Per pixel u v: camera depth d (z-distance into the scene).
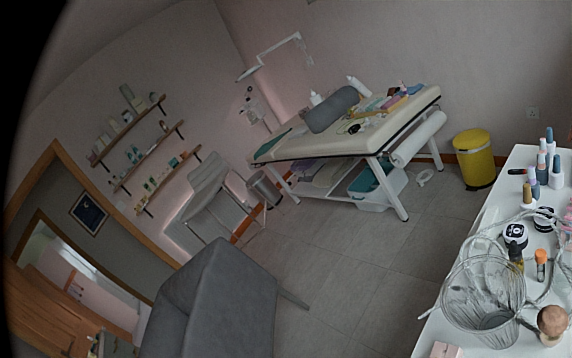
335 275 1.456
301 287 1.432
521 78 1.291
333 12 1.075
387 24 1.141
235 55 1.321
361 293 1.352
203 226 1.491
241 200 1.912
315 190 1.824
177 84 0.897
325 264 1.525
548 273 0.426
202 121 1.272
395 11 1.066
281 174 2.335
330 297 1.359
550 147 0.588
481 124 1.633
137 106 0.587
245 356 0.690
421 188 1.848
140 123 0.688
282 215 2.000
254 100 1.563
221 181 1.128
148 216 0.954
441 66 1.338
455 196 1.736
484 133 1.530
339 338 1.192
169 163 1.029
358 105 1.412
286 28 1.164
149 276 1.366
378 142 1.093
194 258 0.705
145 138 0.776
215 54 1.122
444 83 1.435
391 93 1.406
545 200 0.529
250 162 1.546
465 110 1.572
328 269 1.494
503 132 1.639
